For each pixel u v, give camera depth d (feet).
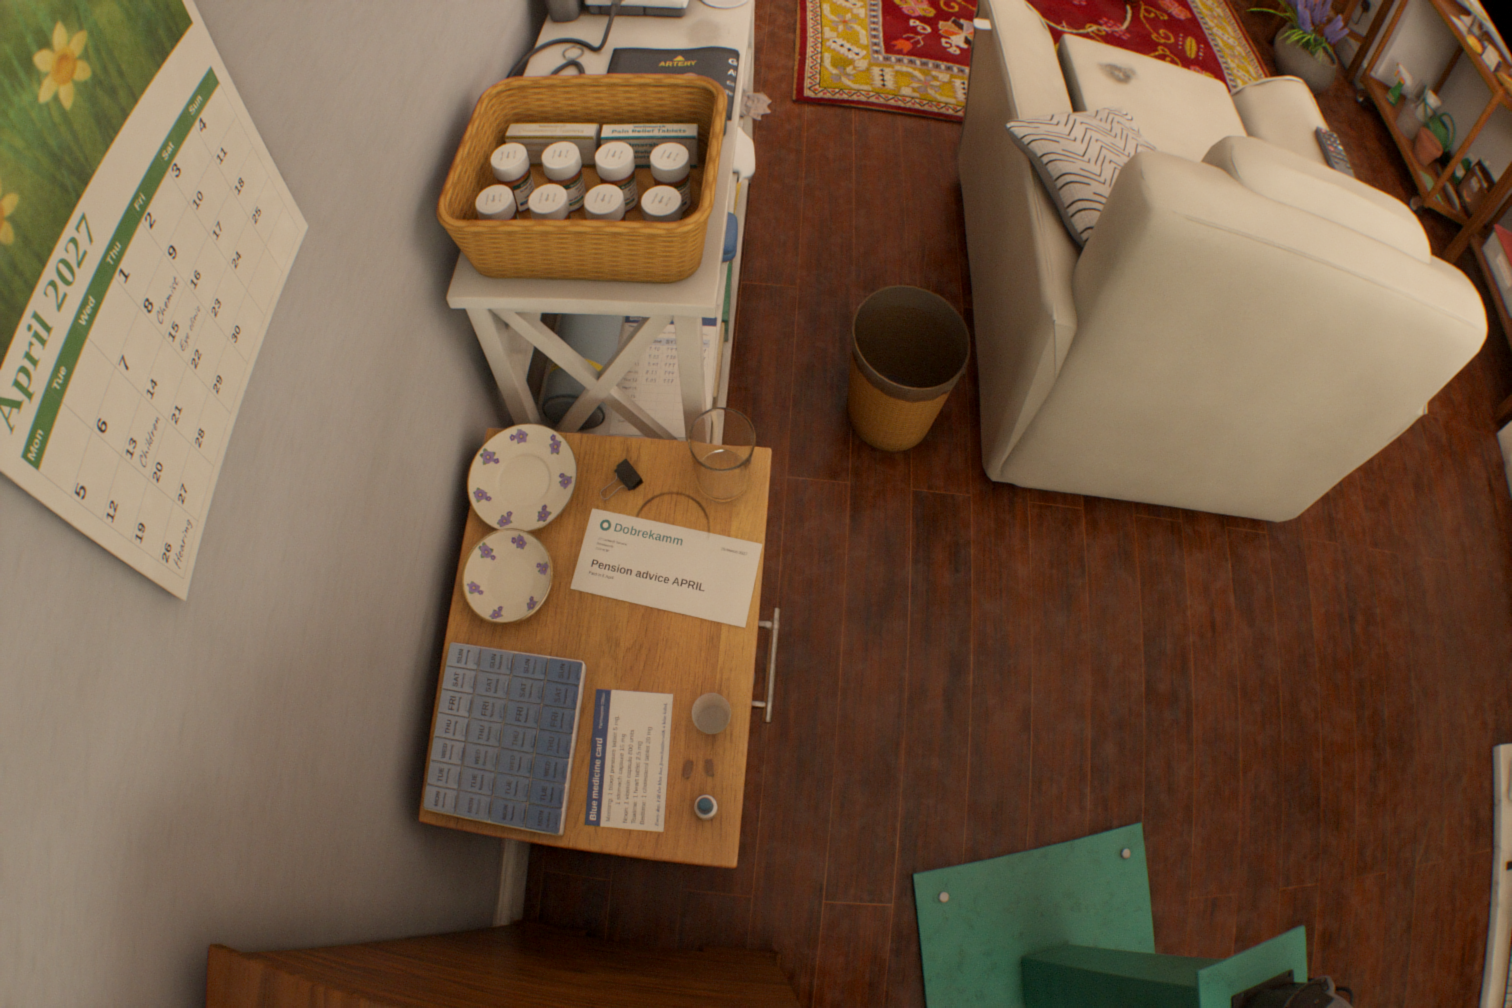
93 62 0.986
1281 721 4.926
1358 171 6.870
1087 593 5.289
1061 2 7.510
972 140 5.656
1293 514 4.921
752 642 3.213
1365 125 7.224
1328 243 2.838
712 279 2.889
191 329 1.522
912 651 5.197
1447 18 4.851
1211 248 2.957
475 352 3.500
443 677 3.188
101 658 1.335
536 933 4.091
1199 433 4.223
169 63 1.211
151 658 1.512
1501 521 5.377
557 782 2.978
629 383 4.270
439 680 3.186
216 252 1.561
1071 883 4.631
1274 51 7.234
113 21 0.997
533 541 3.295
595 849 2.969
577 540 3.363
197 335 1.549
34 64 0.834
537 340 3.299
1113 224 3.214
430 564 3.223
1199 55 7.326
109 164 1.128
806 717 5.080
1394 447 5.640
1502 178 4.953
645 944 4.647
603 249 2.686
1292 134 4.511
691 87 2.842
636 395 4.246
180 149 1.338
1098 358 3.837
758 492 3.414
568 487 3.379
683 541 3.349
